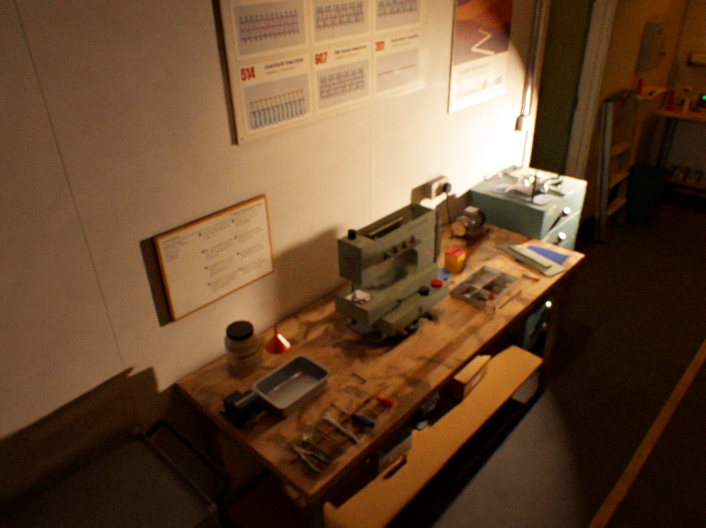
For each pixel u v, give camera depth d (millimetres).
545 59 4190
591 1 3731
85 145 1475
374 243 1891
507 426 2877
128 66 1490
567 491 2532
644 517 2409
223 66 1700
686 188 5344
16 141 1352
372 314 1958
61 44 1355
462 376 2744
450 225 2888
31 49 1312
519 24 2887
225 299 2015
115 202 1588
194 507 1616
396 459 2455
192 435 2116
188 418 2072
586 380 3158
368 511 2244
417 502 2502
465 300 2346
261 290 2135
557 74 4117
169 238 1746
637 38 4200
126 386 1821
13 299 1468
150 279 1756
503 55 2858
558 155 4297
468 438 2558
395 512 2237
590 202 4637
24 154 1374
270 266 2113
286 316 2290
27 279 1478
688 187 5328
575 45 3906
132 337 1777
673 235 4638
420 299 2108
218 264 1924
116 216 1604
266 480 2386
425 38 2355
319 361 2043
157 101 1582
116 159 1549
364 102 2206
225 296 2010
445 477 2614
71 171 1470
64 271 1544
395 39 2219
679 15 4754
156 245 1720
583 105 4039
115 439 1858
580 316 3689
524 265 2600
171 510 1610
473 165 3012
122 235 1637
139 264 1710
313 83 1979
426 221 2089
